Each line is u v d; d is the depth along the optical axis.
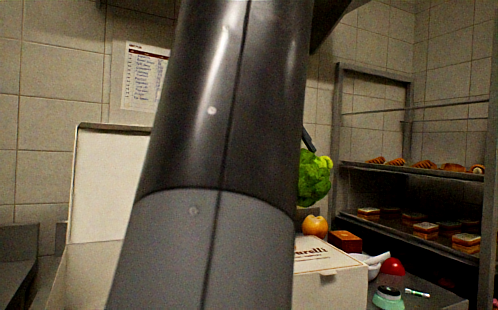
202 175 0.134
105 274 0.626
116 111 0.895
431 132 1.390
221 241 0.126
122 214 0.659
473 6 1.249
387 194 1.449
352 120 1.335
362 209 1.203
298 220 1.194
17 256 0.796
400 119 1.473
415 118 1.467
